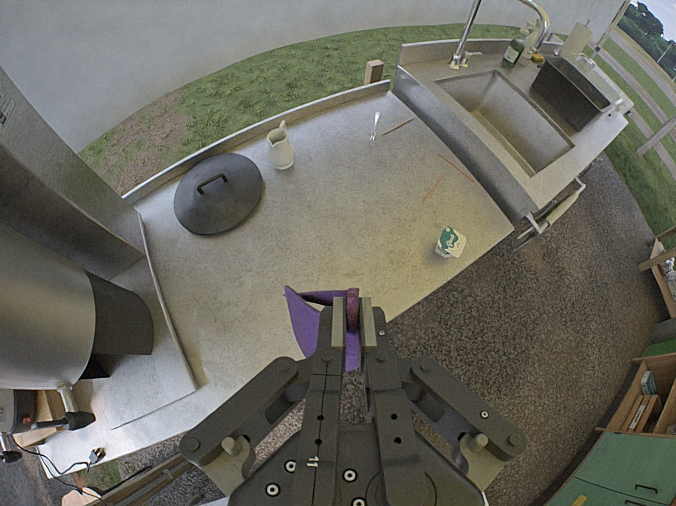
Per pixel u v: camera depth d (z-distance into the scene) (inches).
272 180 26.63
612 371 47.86
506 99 34.25
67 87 12.03
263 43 21.50
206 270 22.93
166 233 24.00
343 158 28.04
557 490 34.39
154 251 23.25
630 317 53.75
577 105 26.17
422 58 29.83
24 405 10.48
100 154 65.43
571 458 39.78
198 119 70.28
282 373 3.92
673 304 49.46
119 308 15.51
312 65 81.60
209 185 24.55
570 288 56.41
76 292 11.16
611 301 55.50
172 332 19.74
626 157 82.11
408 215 25.92
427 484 2.42
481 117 40.38
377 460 2.76
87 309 11.75
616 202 70.05
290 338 21.32
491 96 36.44
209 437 2.85
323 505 2.04
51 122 13.06
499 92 34.62
